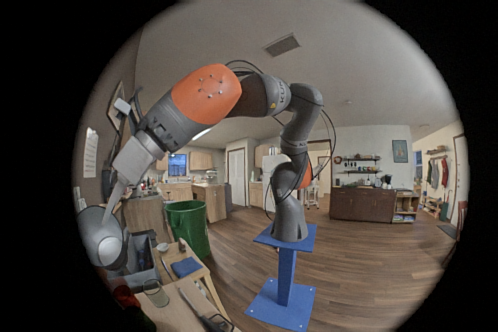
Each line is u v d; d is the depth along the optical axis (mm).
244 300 747
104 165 376
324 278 981
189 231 1206
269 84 247
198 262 411
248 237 2055
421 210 1798
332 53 709
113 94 269
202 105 157
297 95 379
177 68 757
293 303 703
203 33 450
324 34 505
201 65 841
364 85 1051
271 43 681
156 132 122
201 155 4556
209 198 2591
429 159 1649
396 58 400
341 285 815
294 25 465
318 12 293
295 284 950
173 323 77
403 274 547
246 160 3932
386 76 720
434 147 1366
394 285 494
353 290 695
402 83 671
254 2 244
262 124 2875
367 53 545
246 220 2888
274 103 281
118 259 61
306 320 497
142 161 105
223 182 5875
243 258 1438
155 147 132
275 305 693
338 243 1649
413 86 589
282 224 623
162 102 118
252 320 528
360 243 1494
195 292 200
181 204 1587
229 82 173
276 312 613
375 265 917
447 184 880
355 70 848
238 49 731
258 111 292
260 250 1655
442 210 899
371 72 777
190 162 4182
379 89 1006
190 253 466
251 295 818
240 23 435
